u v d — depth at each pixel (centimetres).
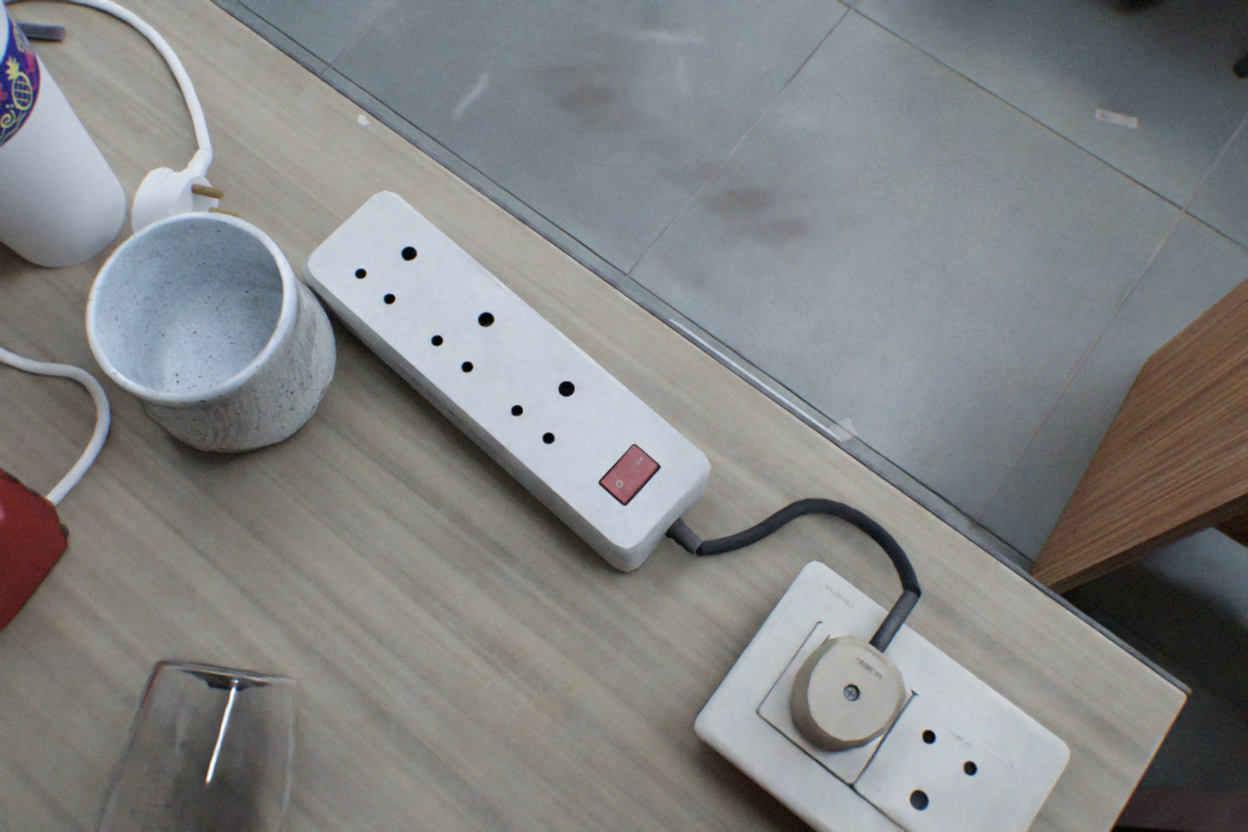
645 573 48.5
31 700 46.9
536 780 45.7
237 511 49.6
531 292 53.1
